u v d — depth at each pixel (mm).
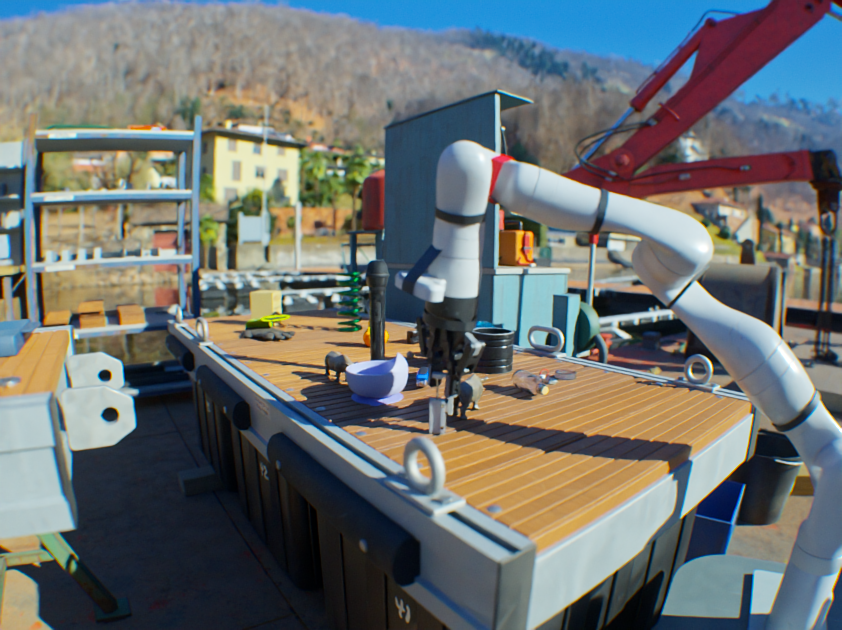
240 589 1187
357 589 831
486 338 1127
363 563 797
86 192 2234
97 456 1922
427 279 666
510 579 437
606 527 544
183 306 3116
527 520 506
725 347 609
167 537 1390
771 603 664
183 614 1049
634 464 637
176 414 2568
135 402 2726
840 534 513
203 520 1522
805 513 1441
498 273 1776
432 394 975
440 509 512
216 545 1384
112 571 1164
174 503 1611
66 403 523
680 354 4328
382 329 1108
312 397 945
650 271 651
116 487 1669
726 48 3144
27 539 1210
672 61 3363
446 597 509
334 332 1688
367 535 564
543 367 1204
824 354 3399
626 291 12078
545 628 642
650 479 613
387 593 741
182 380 2781
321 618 1103
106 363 749
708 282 4040
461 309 680
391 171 2241
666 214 618
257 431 1001
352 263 2630
